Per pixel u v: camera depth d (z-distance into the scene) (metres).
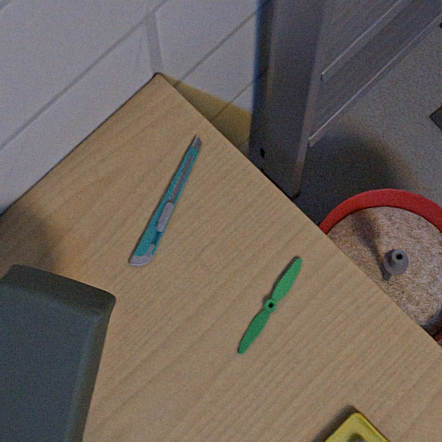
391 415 1.182
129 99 1.280
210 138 1.266
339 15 1.425
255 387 1.191
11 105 1.061
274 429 1.179
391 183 2.044
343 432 1.175
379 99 2.087
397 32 1.675
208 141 1.265
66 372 1.078
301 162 1.695
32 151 1.184
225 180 1.252
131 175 1.255
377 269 1.804
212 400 1.188
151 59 1.251
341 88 1.651
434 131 2.070
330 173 2.050
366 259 1.807
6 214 1.245
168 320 1.211
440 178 2.045
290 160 1.689
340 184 2.044
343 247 1.814
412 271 1.801
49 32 1.009
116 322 1.211
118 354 1.202
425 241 1.815
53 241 1.236
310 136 1.625
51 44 1.030
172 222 1.240
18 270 1.087
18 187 1.229
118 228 1.239
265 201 1.245
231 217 1.241
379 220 1.826
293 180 1.758
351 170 2.051
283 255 1.229
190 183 1.252
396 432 1.177
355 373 1.194
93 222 1.241
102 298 1.077
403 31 1.672
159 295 1.219
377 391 1.189
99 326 1.063
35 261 1.230
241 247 1.232
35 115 1.124
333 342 1.203
